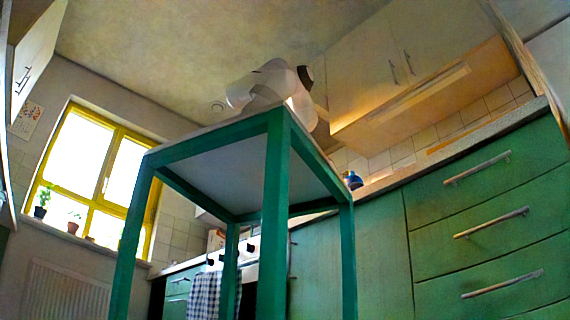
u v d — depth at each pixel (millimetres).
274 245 532
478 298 632
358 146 1814
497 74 1298
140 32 2329
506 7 794
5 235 1620
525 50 770
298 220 1221
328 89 1920
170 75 2735
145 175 823
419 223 853
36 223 1767
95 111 2619
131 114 2790
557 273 501
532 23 705
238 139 744
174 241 2602
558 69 613
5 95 1436
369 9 2160
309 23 2297
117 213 2441
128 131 2776
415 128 1665
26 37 1256
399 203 933
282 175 608
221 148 831
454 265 720
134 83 2799
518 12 753
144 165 837
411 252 836
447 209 800
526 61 874
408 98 1452
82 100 2493
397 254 868
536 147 647
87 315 1779
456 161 831
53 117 2229
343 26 2304
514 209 647
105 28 2259
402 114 1581
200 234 2799
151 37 2380
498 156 689
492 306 596
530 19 713
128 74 2702
